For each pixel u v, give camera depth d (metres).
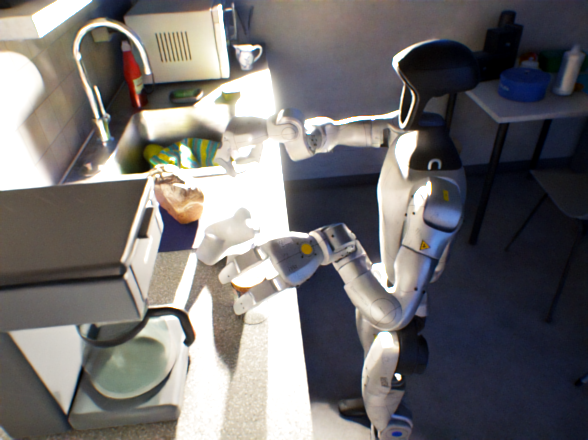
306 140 0.837
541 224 2.407
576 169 2.787
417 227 0.712
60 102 1.259
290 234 0.713
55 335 0.621
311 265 0.694
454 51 0.684
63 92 1.284
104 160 1.304
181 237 0.995
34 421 0.617
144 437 0.636
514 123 2.630
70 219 0.523
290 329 0.778
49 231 0.506
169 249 0.964
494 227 2.405
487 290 2.044
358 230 2.440
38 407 0.598
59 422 0.626
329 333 1.891
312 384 1.702
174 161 1.480
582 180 1.920
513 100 1.920
